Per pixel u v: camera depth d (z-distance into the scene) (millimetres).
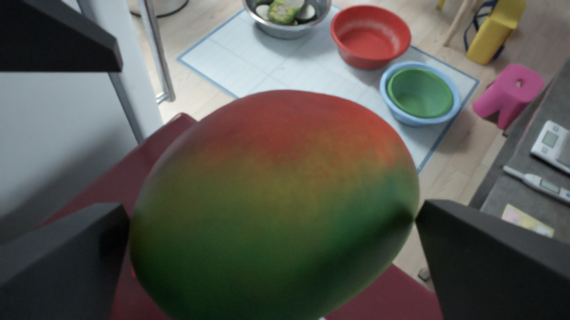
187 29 2091
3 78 440
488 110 1848
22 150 514
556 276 57
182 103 1826
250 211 82
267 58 2009
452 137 1816
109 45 131
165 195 89
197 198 85
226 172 87
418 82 1930
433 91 1879
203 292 78
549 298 58
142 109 662
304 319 87
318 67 1997
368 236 91
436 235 96
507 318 68
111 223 92
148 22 617
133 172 519
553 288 57
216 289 78
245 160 89
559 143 1220
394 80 1844
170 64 1951
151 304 434
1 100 452
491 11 1942
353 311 443
